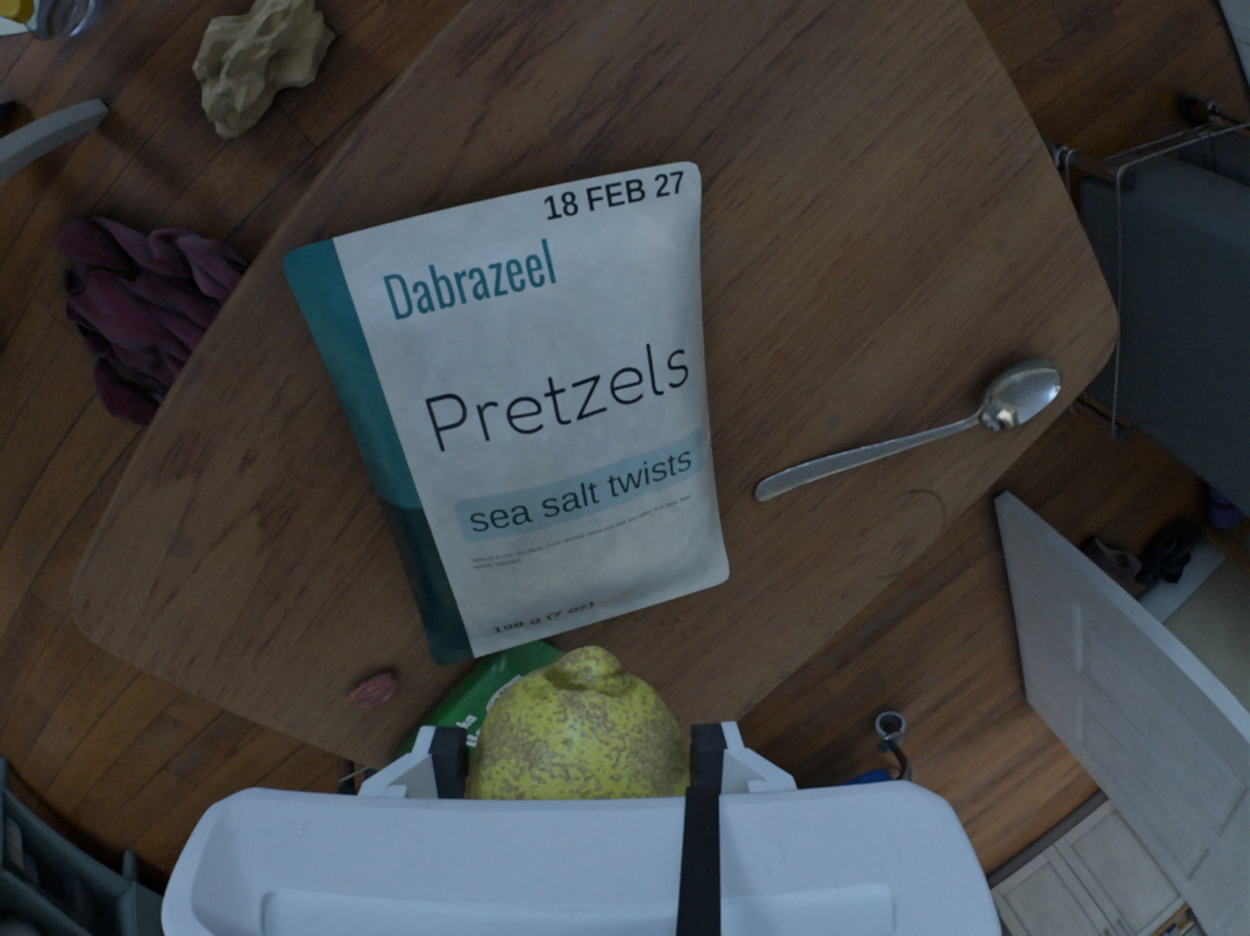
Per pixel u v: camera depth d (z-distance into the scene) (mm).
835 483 381
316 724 362
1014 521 1396
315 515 301
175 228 761
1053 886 2617
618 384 263
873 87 275
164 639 307
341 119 766
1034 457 1432
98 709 1066
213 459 273
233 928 126
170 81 667
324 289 231
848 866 157
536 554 289
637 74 248
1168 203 823
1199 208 779
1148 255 894
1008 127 301
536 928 143
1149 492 1659
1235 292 755
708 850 157
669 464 289
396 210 249
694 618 402
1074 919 2460
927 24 265
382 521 313
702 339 286
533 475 268
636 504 293
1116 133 1078
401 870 154
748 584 401
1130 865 2454
